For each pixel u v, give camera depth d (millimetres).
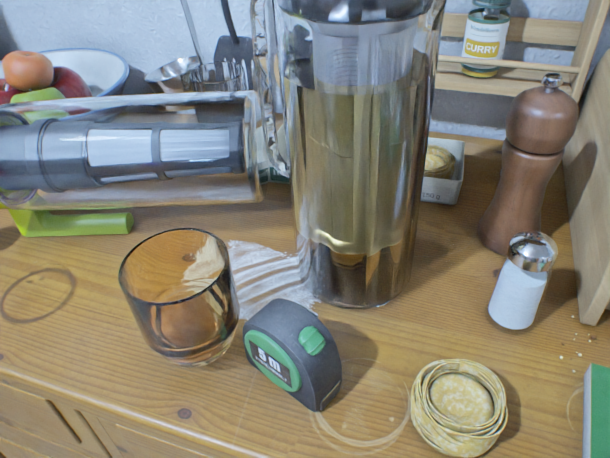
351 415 340
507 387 350
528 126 373
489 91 526
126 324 412
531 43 541
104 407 354
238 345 390
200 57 616
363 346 384
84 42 741
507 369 362
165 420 343
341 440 326
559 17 515
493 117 609
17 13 747
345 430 331
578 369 359
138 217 525
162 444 419
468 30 513
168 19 670
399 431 329
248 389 359
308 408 341
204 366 376
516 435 323
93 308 427
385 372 365
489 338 384
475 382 331
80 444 521
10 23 764
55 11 722
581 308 393
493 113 606
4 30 778
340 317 408
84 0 693
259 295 431
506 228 439
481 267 445
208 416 344
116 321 414
